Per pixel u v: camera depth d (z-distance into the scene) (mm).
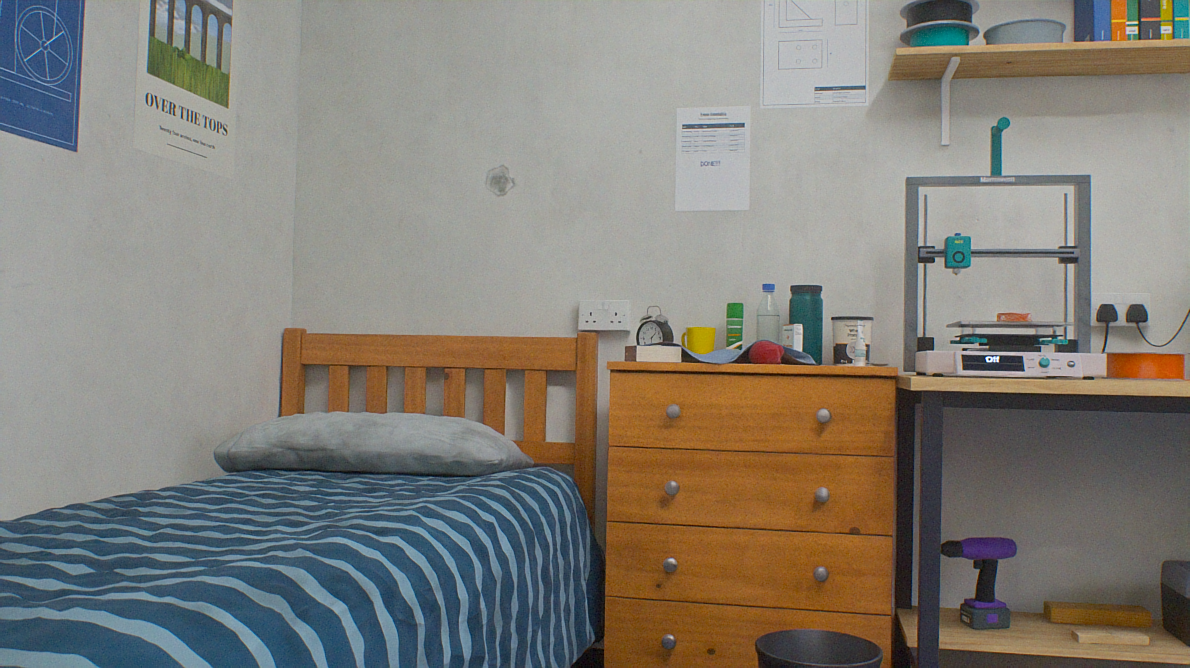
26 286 1972
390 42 2979
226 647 981
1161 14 2341
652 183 2795
